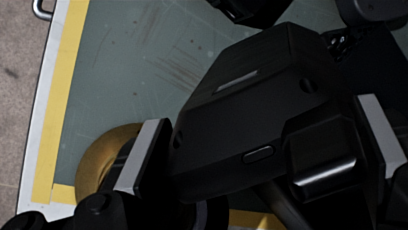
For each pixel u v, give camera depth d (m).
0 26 1.048
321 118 0.088
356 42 0.306
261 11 0.364
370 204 0.103
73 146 0.322
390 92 0.308
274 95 0.100
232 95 0.104
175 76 0.344
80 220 0.090
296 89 0.099
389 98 0.308
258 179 0.101
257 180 0.101
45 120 0.314
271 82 0.102
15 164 1.087
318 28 0.383
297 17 0.375
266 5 0.365
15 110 1.078
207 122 0.105
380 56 0.303
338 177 0.070
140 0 0.330
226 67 0.144
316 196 0.072
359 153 0.071
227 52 0.178
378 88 0.304
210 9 0.349
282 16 0.371
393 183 0.080
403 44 0.418
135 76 0.334
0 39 1.051
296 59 0.108
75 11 0.315
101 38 0.323
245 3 0.313
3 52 1.056
